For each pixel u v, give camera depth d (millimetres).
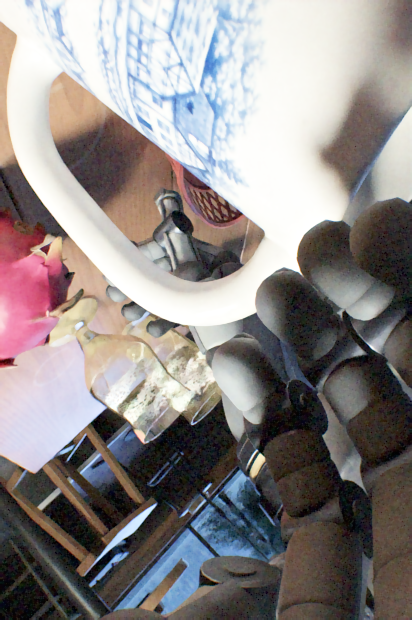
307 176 150
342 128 136
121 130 403
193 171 205
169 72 165
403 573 75
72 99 343
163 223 288
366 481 100
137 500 2457
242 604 93
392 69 125
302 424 110
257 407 113
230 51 147
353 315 97
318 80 135
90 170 407
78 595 1744
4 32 274
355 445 104
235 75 149
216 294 209
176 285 219
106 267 228
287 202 163
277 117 147
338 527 98
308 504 104
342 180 143
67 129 358
